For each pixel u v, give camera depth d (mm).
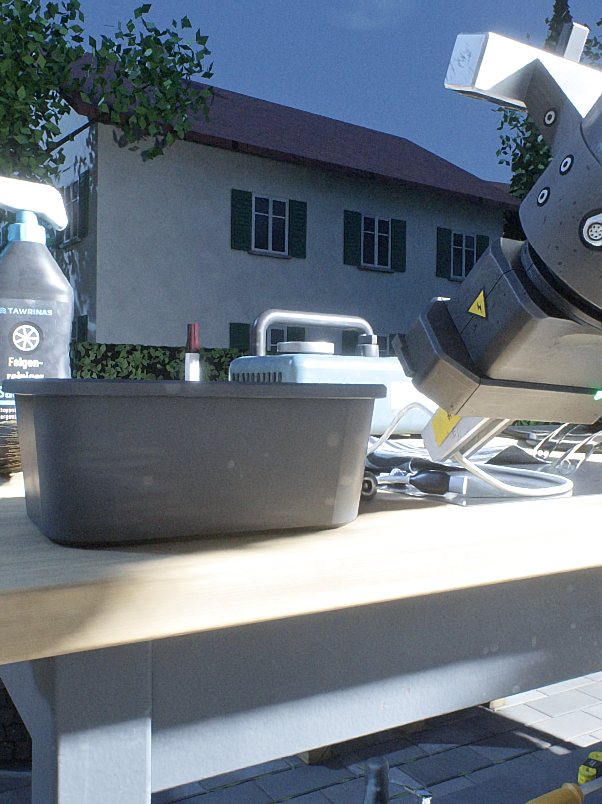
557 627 386
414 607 337
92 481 262
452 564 298
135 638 232
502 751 1719
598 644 402
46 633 218
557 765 1252
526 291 313
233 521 286
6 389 302
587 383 356
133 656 263
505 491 404
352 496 312
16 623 214
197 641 284
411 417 871
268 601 256
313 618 310
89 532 264
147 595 234
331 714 316
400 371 860
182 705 281
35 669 273
